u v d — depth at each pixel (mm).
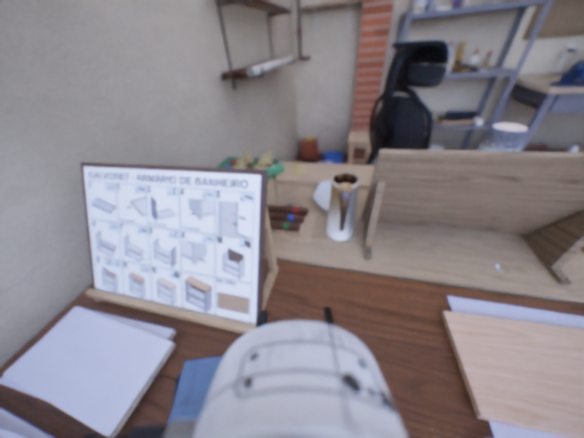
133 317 497
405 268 541
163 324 478
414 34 1937
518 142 525
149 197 457
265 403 68
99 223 503
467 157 371
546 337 384
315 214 728
